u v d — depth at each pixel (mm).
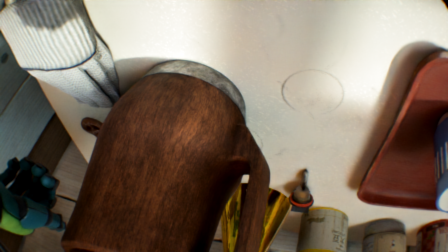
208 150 219
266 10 213
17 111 487
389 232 384
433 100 220
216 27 236
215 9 223
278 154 347
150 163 203
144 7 236
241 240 180
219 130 229
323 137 305
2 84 435
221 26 234
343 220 407
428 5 161
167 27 247
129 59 288
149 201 190
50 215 277
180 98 228
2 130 453
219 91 253
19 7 188
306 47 229
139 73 300
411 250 465
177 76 248
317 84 254
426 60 184
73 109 384
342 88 250
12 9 189
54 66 233
